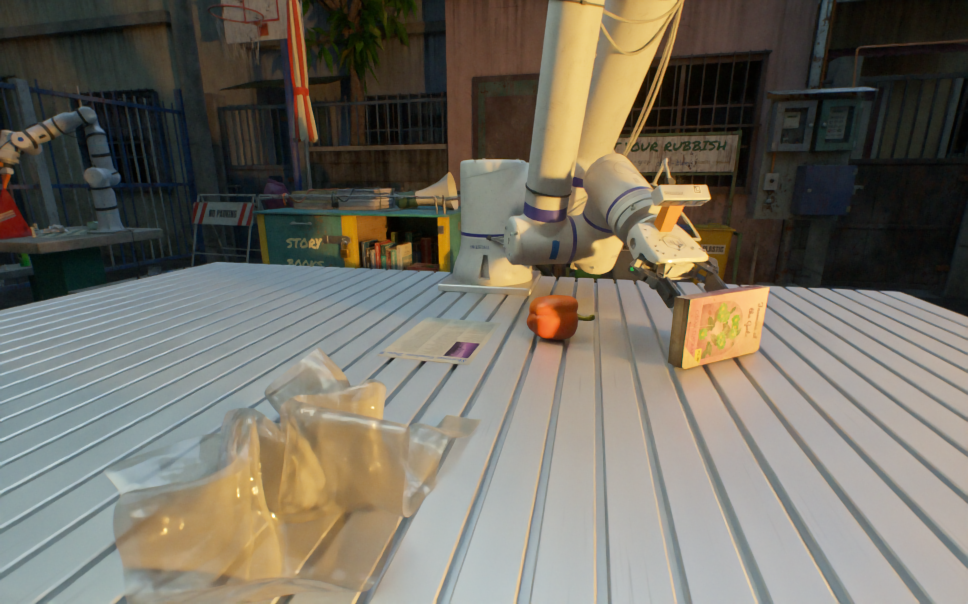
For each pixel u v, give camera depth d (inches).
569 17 27.92
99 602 11.69
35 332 32.30
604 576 12.99
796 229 176.30
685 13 168.20
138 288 45.50
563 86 29.97
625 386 23.72
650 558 13.00
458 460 17.54
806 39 161.27
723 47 167.86
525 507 15.03
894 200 168.30
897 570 12.98
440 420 20.44
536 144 32.78
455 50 191.17
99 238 122.70
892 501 15.26
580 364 26.53
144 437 19.15
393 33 234.18
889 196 168.12
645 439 19.79
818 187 152.94
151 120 231.19
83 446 18.52
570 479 16.42
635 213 31.47
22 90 164.36
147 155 242.07
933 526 14.39
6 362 27.23
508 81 186.71
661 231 30.44
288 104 198.72
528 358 28.70
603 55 33.16
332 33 212.91
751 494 15.62
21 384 24.13
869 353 28.08
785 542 13.56
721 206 180.77
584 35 28.44
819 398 22.38
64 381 24.47
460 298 42.37
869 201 170.27
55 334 31.88
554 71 29.74
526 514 14.72
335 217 87.82
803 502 15.23
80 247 118.37
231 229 240.66
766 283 176.51
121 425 20.09
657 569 12.64
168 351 28.78
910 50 182.12
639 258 29.56
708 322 25.58
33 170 170.50
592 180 35.02
